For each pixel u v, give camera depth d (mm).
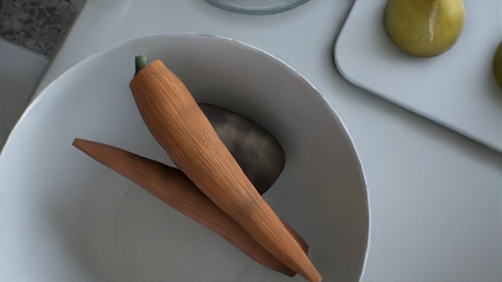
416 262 534
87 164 519
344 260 468
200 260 527
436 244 537
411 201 543
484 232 539
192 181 454
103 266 520
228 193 443
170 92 448
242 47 474
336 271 473
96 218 526
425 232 538
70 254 507
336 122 465
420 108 548
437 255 535
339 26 571
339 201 485
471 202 543
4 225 461
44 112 474
